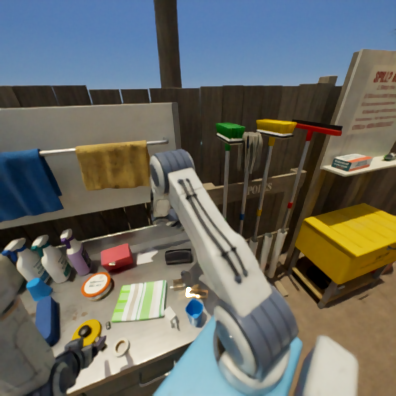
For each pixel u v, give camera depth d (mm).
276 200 1618
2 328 238
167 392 281
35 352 283
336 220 1475
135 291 828
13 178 648
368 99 1112
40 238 796
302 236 1579
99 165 729
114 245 1074
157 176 355
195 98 986
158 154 358
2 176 639
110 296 826
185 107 992
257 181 1121
